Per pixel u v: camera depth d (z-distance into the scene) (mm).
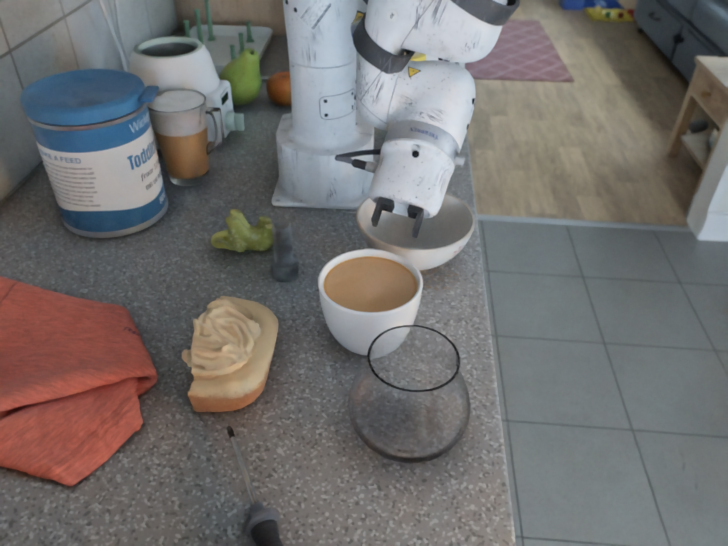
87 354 565
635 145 2993
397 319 544
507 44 4118
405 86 620
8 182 803
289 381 567
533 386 1775
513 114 3254
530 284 2140
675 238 2377
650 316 2021
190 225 763
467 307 652
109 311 609
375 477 490
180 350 595
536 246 2319
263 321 583
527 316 2010
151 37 1215
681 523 1454
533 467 1563
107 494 475
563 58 3940
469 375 577
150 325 622
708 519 1463
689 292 2122
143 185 727
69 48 926
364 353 578
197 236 745
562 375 1810
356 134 790
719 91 2465
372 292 565
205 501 471
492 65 3803
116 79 713
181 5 1326
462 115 622
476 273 698
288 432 522
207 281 678
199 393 519
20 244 725
